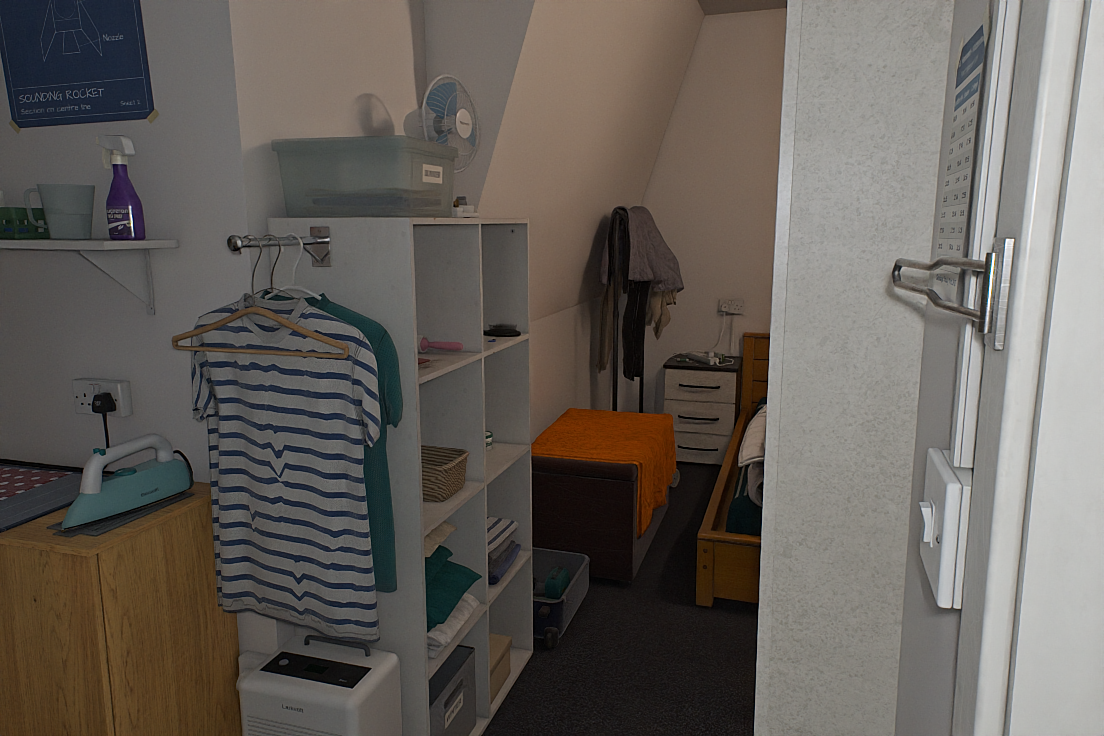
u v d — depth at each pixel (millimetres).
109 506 1623
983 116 497
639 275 4154
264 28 1753
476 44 2420
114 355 1911
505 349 2473
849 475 849
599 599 3014
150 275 1829
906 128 776
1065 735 424
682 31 4211
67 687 1588
